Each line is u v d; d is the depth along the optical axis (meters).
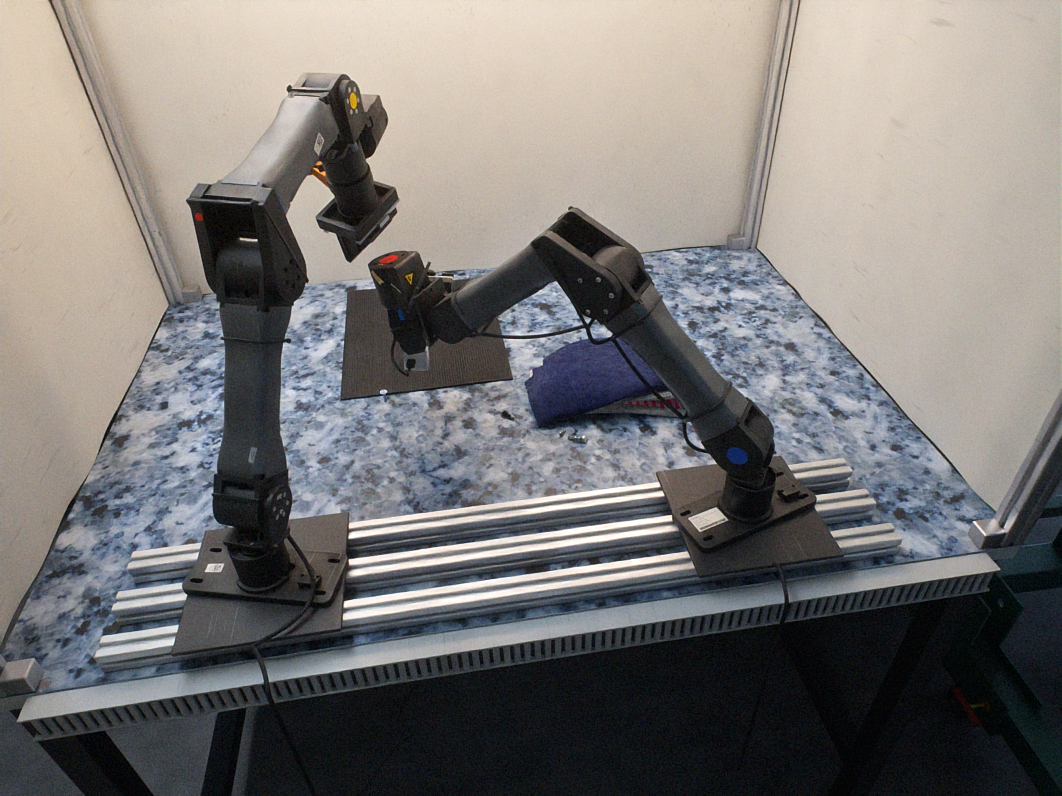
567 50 1.362
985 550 0.949
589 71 1.390
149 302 1.417
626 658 1.799
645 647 1.822
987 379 0.987
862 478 1.057
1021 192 0.893
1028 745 1.423
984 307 0.977
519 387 1.253
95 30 1.230
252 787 1.577
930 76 1.028
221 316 0.784
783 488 0.968
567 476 1.075
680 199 1.587
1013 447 0.952
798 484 0.985
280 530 0.839
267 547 0.826
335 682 0.849
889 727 1.246
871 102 1.172
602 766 1.593
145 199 1.374
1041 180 0.863
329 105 0.852
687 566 0.900
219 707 0.843
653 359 0.860
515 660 0.881
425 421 1.186
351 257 1.095
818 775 1.567
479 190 1.496
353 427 1.178
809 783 1.555
